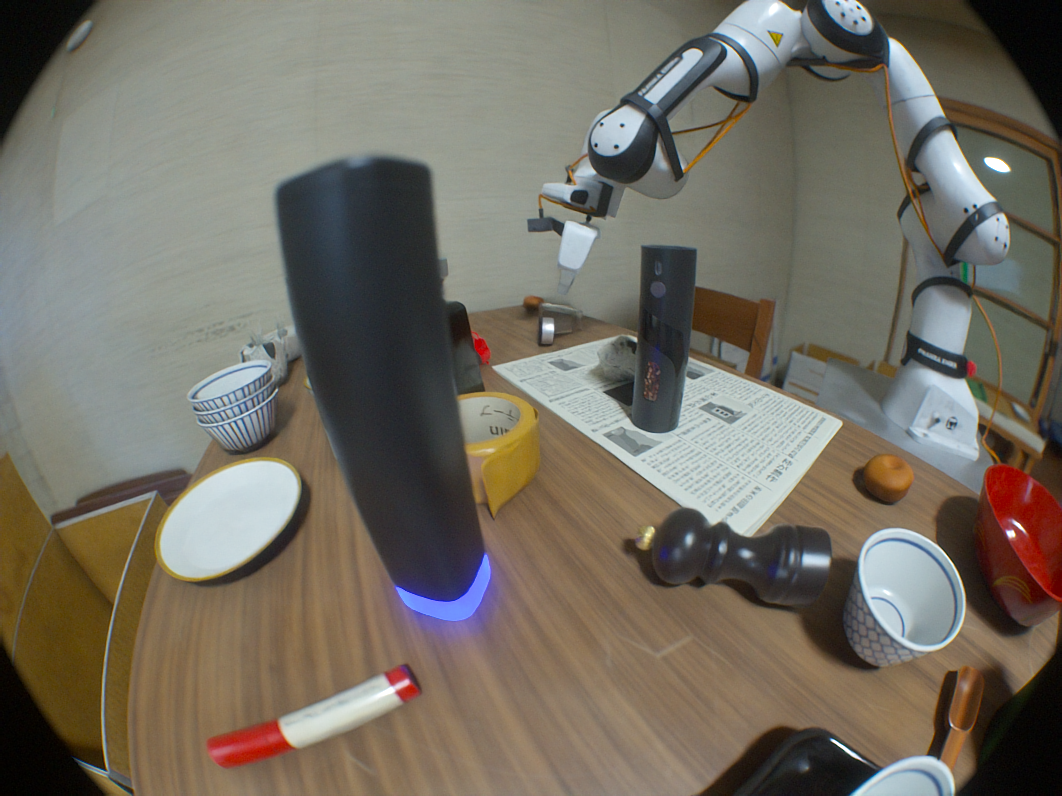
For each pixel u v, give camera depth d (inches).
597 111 33.90
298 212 3.57
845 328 57.99
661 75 12.01
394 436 4.86
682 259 10.84
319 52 18.83
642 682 5.50
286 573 7.94
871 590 5.35
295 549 8.82
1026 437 13.53
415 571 6.33
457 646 6.54
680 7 30.54
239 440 12.57
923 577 4.24
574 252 19.27
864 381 19.90
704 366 20.03
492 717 5.02
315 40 17.91
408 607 7.44
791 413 14.38
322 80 20.51
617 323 47.20
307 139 22.61
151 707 2.53
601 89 32.81
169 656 4.23
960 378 10.34
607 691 5.43
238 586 7.15
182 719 2.84
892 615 4.45
